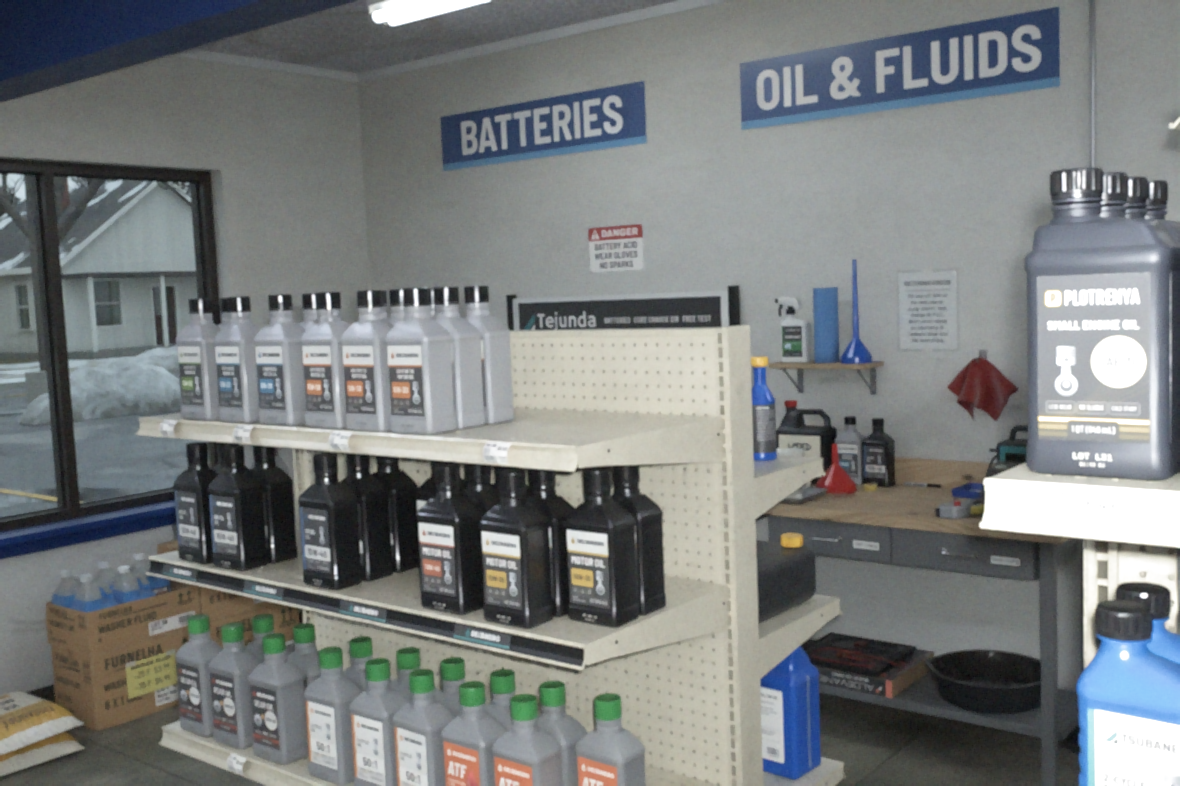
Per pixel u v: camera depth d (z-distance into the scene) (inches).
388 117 231.49
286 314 87.82
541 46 205.42
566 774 76.91
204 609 192.06
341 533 85.58
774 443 93.42
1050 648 139.34
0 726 164.23
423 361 77.38
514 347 93.31
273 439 87.34
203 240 214.34
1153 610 36.47
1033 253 35.38
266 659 92.39
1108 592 45.65
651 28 190.63
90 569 194.04
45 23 155.60
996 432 161.30
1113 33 147.24
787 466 89.91
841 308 174.14
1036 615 160.20
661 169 191.99
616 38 195.18
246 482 93.37
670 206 191.56
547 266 209.29
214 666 96.21
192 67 206.86
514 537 73.42
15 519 187.52
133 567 193.17
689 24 186.04
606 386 87.83
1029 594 160.53
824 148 173.45
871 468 169.27
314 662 94.41
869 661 162.90
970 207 160.64
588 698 91.87
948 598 167.90
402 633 105.08
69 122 189.64
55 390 193.90
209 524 96.03
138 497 204.14
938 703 153.64
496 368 82.66
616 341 86.84
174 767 163.11
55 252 191.70
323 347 83.61
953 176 161.71
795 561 93.02
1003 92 156.16
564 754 76.78
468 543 77.66
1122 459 34.25
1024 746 157.96
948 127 161.51
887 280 169.19
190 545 96.74
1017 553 140.12
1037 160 154.48
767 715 95.29
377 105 233.16
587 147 200.82
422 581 79.35
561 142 204.30
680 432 77.42
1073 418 35.04
